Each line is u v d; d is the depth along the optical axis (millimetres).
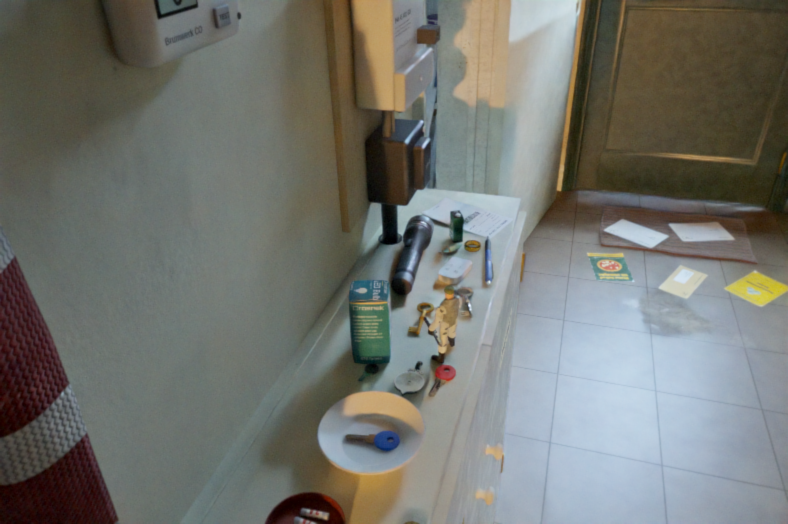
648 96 2822
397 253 940
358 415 637
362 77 774
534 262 2566
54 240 370
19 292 239
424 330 775
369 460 591
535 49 2173
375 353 712
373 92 780
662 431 1761
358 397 644
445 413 652
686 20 2620
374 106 790
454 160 2184
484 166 2162
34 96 343
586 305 2295
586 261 2562
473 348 742
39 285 364
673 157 2925
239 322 603
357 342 704
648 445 1719
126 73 409
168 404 506
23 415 252
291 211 683
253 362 643
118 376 442
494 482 1269
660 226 2791
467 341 754
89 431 421
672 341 2103
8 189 335
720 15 2574
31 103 342
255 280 623
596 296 2343
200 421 558
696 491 1585
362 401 644
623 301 2311
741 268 2485
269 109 604
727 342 2091
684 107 2801
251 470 594
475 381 722
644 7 2638
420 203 1087
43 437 265
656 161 2957
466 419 671
